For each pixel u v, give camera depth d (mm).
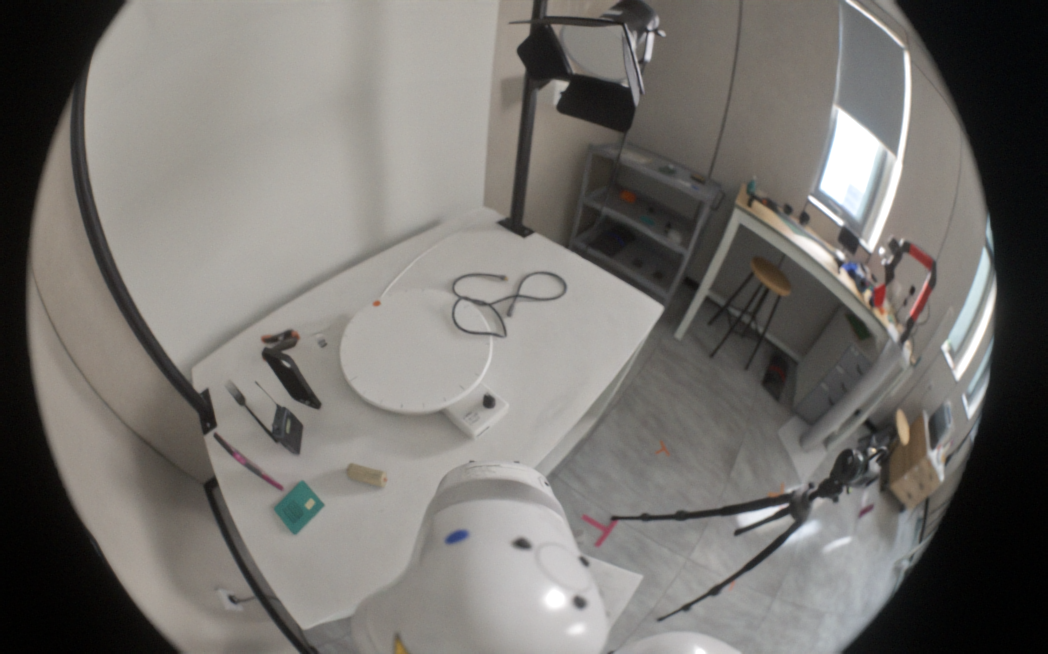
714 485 1079
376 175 851
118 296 181
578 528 987
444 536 95
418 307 668
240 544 611
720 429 1309
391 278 809
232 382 502
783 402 1401
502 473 171
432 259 880
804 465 1029
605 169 2126
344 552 326
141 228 304
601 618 60
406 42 642
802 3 453
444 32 697
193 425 642
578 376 640
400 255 884
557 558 84
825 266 915
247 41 314
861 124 659
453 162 1047
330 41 487
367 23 520
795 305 1550
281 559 271
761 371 1595
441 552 84
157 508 267
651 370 1591
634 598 718
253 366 548
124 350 338
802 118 994
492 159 1293
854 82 536
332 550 322
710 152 1607
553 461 1003
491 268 871
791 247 1048
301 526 332
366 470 426
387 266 844
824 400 1106
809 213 1247
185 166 363
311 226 764
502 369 640
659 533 940
